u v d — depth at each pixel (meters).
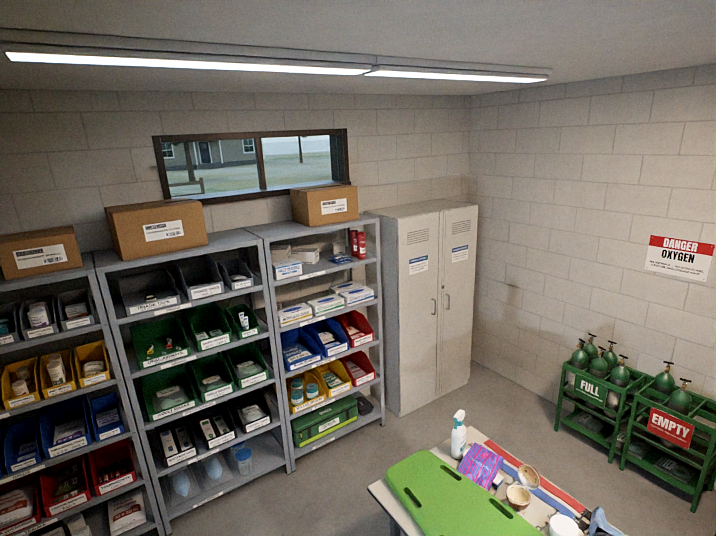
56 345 2.450
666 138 2.620
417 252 3.270
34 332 2.010
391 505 1.940
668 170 2.648
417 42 1.450
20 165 2.158
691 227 2.610
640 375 3.037
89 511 2.712
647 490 2.832
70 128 2.236
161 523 2.627
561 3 1.064
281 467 3.186
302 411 3.047
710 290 2.597
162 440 2.772
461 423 2.147
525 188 3.544
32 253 1.979
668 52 1.906
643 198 2.803
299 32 1.234
